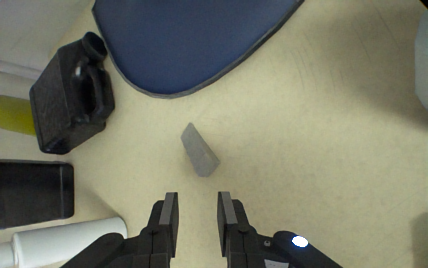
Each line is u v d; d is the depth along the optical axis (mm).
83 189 481
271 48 186
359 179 157
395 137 141
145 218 337
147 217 333
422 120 132
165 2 255
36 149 678
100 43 344
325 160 169
